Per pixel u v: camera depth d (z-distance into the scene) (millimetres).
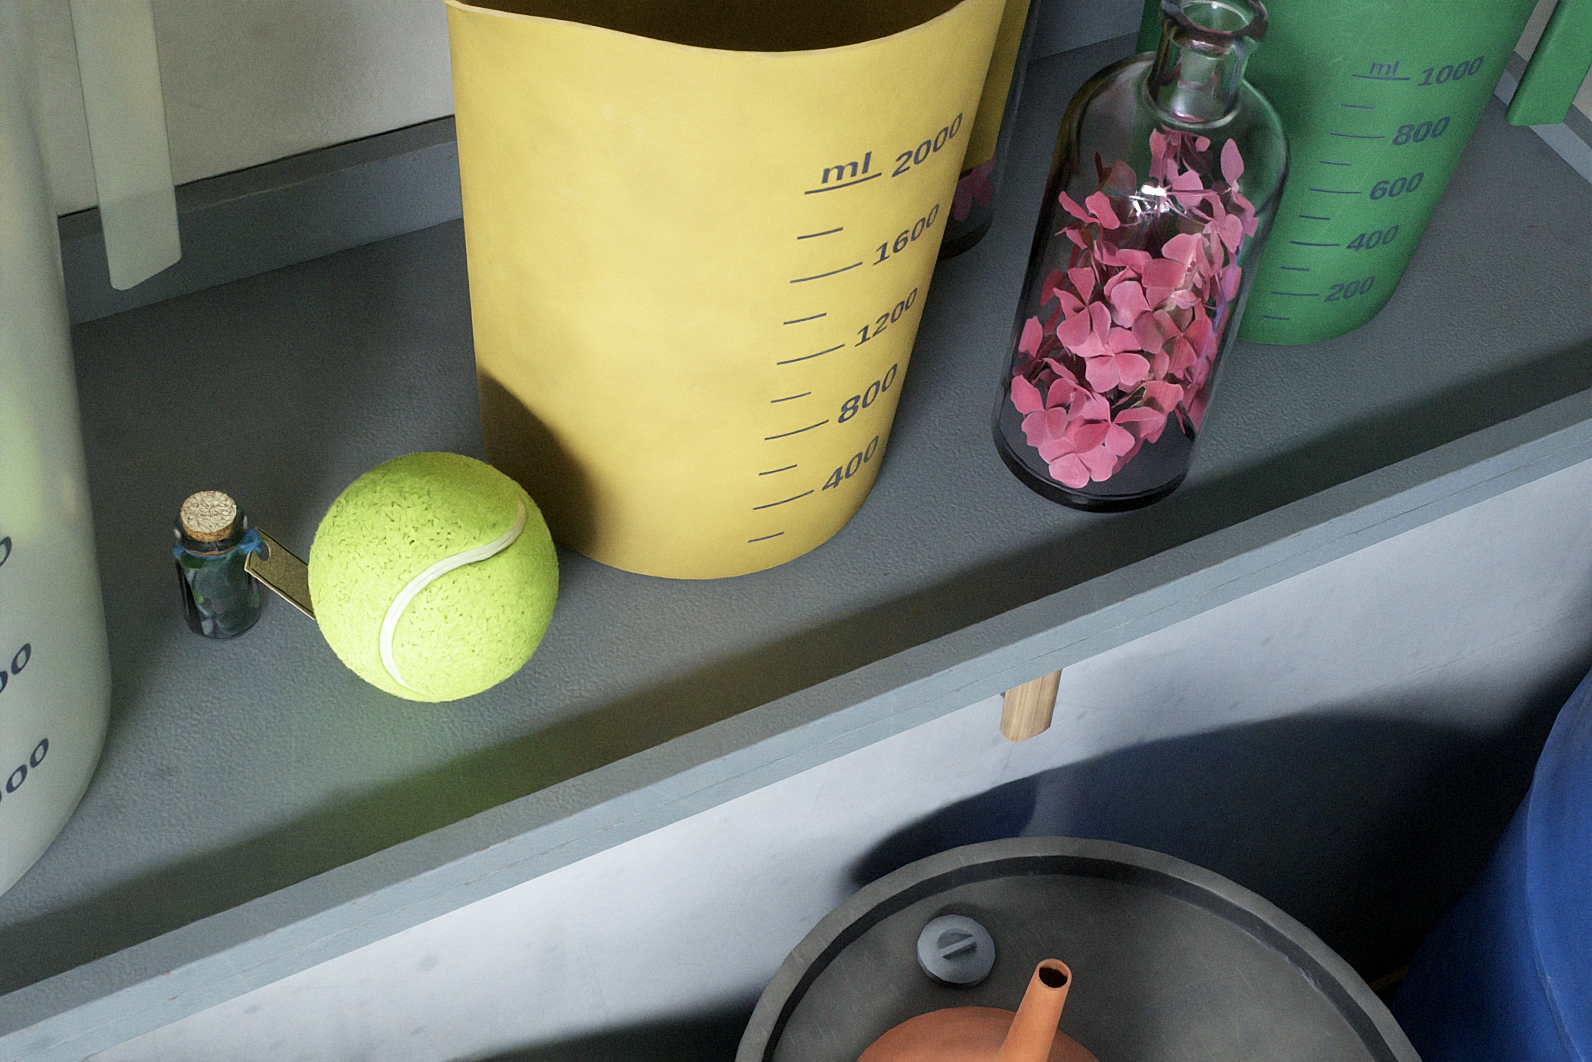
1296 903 1724
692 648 655
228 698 628
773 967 1346
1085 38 852
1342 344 764
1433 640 1482
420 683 600
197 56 680
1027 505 703
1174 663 1315
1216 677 1357
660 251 562
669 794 616
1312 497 700
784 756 634
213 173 714
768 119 527
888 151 552
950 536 692
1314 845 1651
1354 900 1787
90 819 599
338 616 596
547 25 513
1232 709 1403
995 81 688
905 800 1272
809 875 1281
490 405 661
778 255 564
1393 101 673
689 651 654
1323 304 743
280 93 705
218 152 709
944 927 1224
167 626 642
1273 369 753
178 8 664
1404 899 1848
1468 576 1434
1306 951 1229
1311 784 1560
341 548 594
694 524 647
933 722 1221
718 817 1179
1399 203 713
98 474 675
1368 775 1602
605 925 1204
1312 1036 1213
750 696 646
